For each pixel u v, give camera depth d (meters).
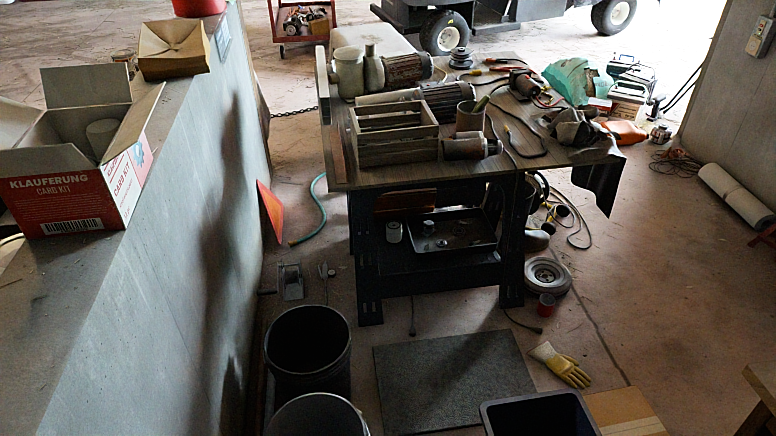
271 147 3.572
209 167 1.754
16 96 4.300
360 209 2.103
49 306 0.882
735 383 2.047
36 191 0.961
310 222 2.902
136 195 1.121
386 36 3.502
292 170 3.334
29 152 0.869
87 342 0.854
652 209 2.953
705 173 3.090
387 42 3.408
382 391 2.025
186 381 1.323
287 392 1.796
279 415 1.585
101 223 1.027
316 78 2.548
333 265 2.620
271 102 4.141
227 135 2.087
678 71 4.523
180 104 1.510
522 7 4.757
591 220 2.881
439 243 2.347
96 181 0.969
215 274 1.704
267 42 5.258
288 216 2.949
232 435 1.732
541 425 1.808
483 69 2.609
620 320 2.310
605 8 5.033
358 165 1.877
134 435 0.997
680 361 2.133
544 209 2.967
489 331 2.253
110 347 0.932
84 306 0.881
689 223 2.848
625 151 3.464
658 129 3.480
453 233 2.408
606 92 3.941
